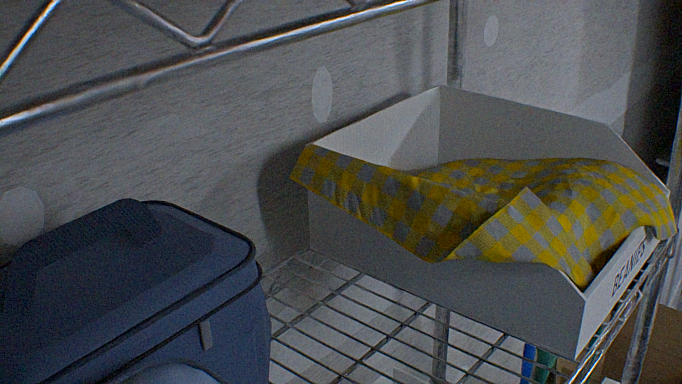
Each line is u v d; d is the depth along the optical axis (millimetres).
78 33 556
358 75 880
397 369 1037
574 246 628
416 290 711
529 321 631
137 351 430
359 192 686
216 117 709
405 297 1144
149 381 374
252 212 792
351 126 791
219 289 480
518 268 618
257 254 818
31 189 559
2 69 131
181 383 371
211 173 724
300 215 864
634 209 688
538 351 1210
